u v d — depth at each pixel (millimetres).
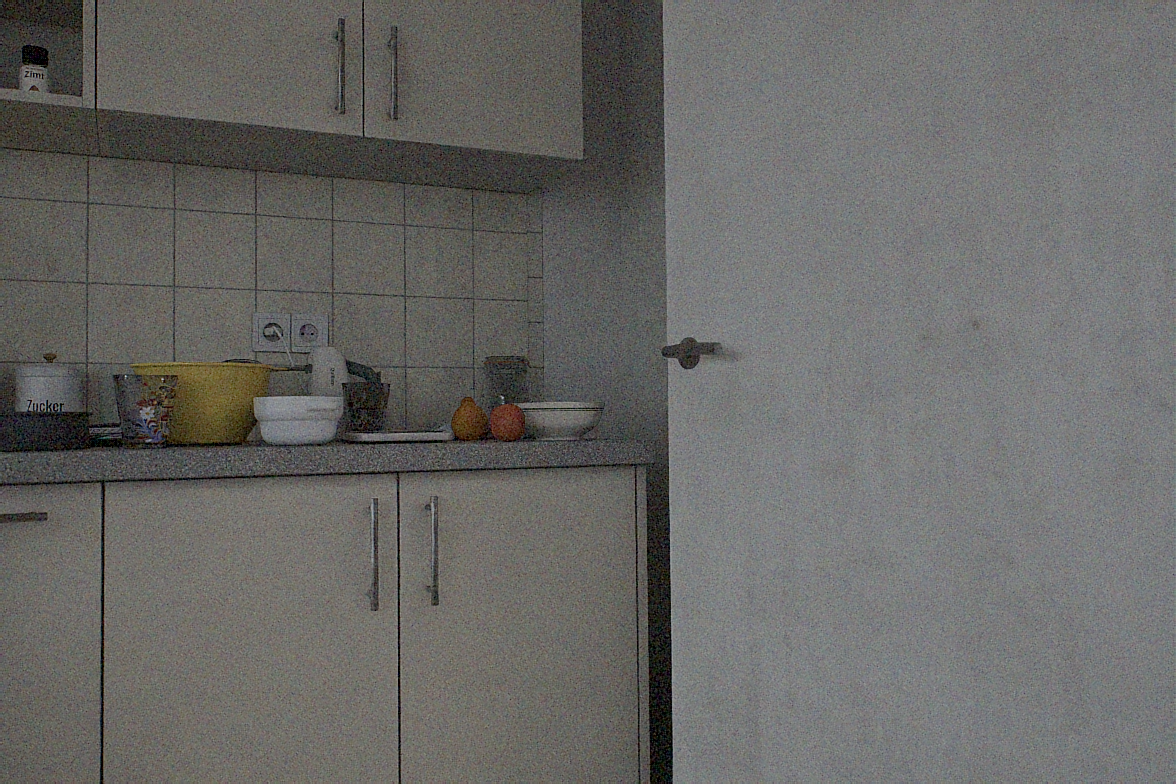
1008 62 1191
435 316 2216
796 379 1449
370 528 1535
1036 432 1158
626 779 1738
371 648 1567
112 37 1674
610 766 1726
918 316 1286
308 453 1500
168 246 1999
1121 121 1084
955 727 1237
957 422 1240
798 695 1440
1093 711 1102
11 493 1375
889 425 1320
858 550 1358
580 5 2029
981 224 1217
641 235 2321
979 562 1214
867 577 1346
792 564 1452
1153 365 1055
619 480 1752
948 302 1252
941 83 1263
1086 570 1110
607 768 1724
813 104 1429
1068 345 1129
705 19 1611
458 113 1916
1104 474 1095
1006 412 1188
